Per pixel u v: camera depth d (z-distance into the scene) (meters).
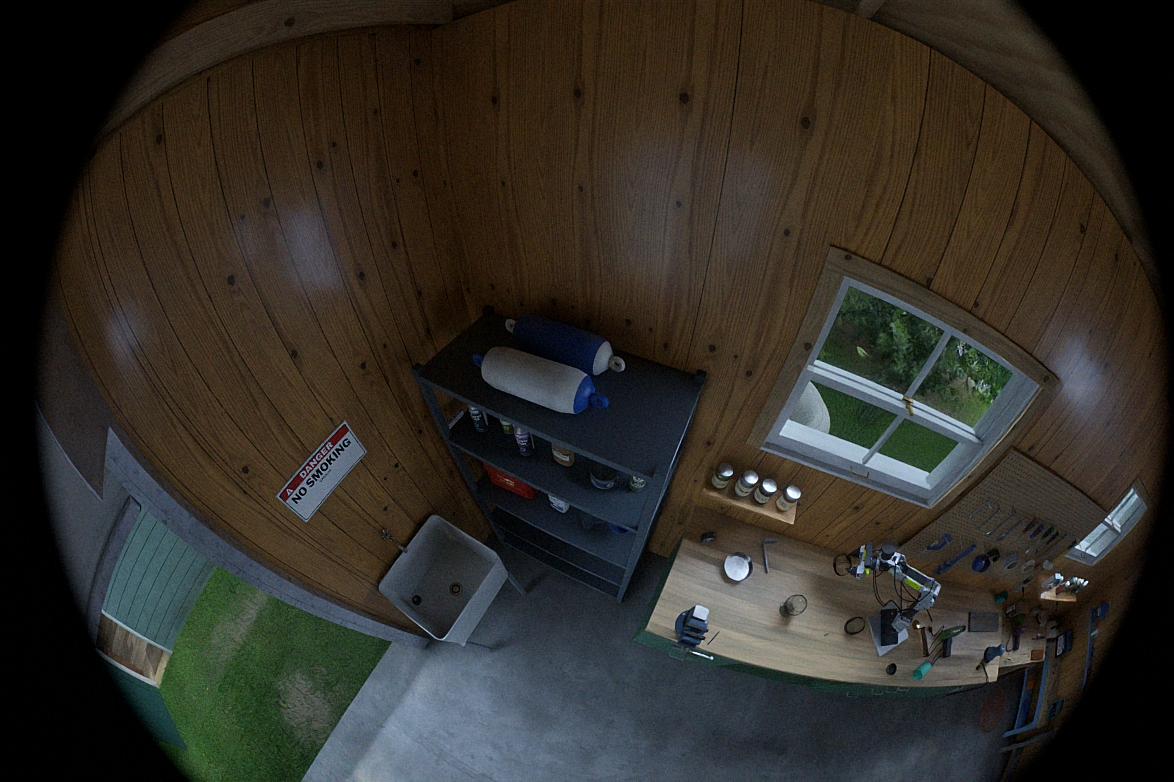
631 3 0.501
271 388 0.754
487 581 1.498
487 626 1.977
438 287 1.328
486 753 1.311
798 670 1.101
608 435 1.026
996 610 0.945
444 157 1.034
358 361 1.070
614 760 1.344
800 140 0.604
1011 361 0.554
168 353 0.387
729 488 1.422
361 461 1.195
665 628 1.311
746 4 0.409
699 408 1.319
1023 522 0.682
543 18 0.587
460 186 1.100
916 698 1.223
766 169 0.694
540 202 1.030
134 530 0.736
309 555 0.978
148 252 0.247
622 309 1.181
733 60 0.535
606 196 0.932
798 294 0.868
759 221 0.793
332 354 0.954
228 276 0.520
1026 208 0.319
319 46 0.395
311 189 0.661
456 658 1.781
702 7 0.456
